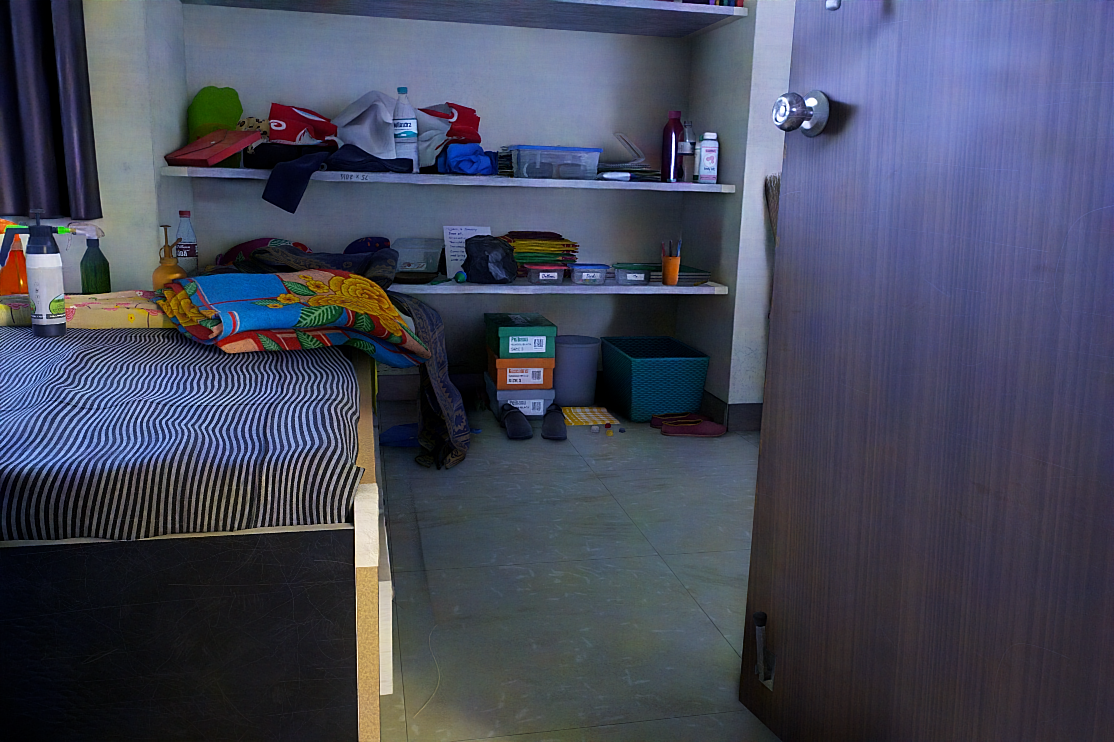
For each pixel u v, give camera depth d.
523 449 2.810
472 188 3.289
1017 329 0.930
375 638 1.106
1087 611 0.874
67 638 1.026
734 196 2.994
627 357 3.131
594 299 3.482
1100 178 0.837
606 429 3.069
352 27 3.083
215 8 2.979
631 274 3.000
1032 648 0.934
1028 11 0.897
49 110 2.361
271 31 3.031
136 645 1.045
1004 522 0.958
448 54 3.171
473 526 2.172
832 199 1.180
